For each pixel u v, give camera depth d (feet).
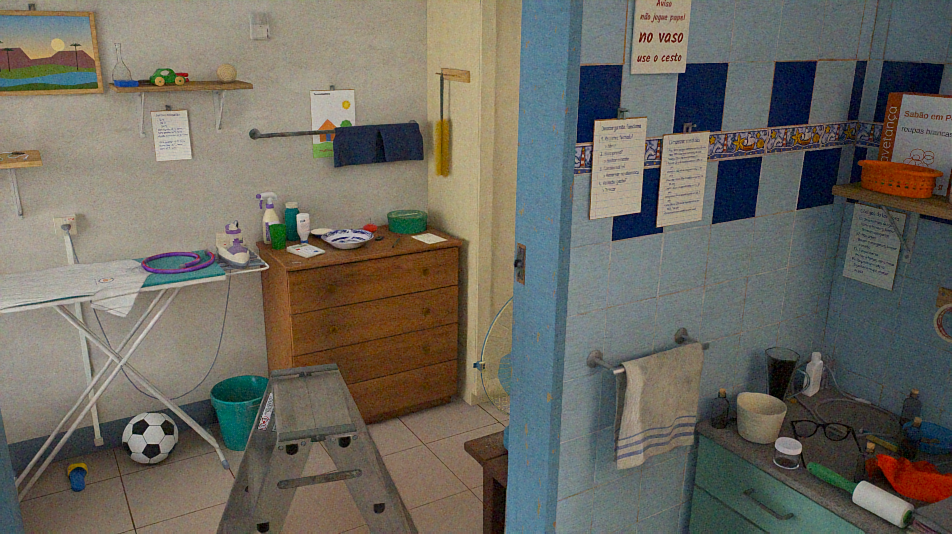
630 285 5.550
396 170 12.138
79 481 10.074
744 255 6.132
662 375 5.505
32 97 9.321
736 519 6.082
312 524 9.381
